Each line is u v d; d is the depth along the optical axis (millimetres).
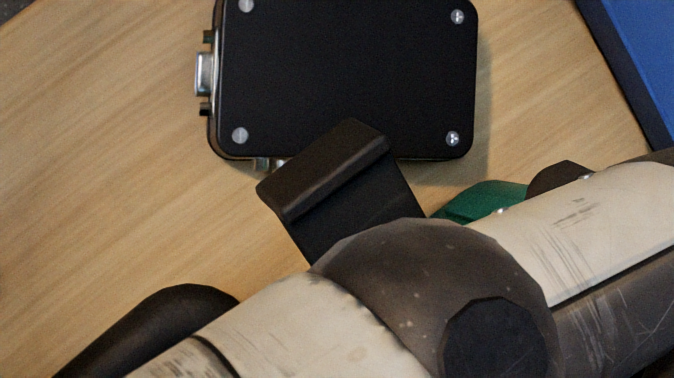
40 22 258
